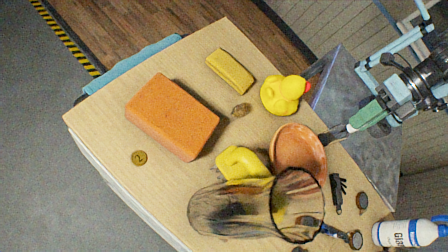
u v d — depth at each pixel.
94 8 1.339
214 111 0.415
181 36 0.543
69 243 0.899
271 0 2.022
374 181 0.635
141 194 0.313
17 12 1.076
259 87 0.486
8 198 0.825
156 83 0.331
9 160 0.875
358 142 0.653
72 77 1.147
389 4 1.414
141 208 0.334
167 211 0.322
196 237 0.327
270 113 0.476
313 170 0.470
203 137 0.337
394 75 0.342
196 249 0.321
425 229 0.391
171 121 0.323
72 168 1.015
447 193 1.630
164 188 0.331
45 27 1.144
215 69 0.439
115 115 0.332
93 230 0.970
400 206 2.030
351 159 0.560
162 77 0.339
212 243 0.335
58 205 0.931
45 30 1.140
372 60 0.610
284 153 0.445
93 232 0.967
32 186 0.898
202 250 0.324
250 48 0.517
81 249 0.915
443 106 0.536
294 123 0.458
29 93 1.009
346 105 0.687
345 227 0.473
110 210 1.038
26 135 0.949
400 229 0.443
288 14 2.020
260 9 2.157
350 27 1.739
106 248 0.969
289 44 2.163
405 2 1.323
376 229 0.504
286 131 0.463
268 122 0.465
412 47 1.418
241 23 1.938
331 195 0.483
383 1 1.429
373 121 0.419
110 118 0.327
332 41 1.931
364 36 1.710
